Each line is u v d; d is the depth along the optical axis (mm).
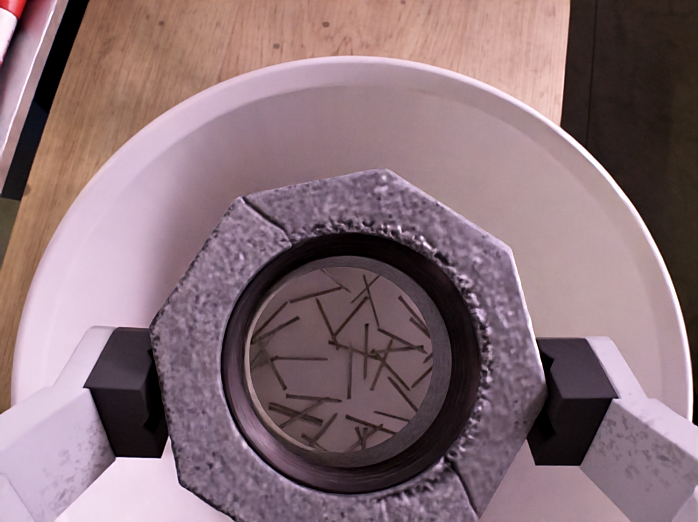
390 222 86
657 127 1504
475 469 81
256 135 245
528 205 260
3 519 60
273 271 86
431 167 284
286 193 85
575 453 87
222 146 239
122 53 494
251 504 78
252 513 78
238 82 213
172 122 210
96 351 85
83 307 219
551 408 83
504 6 524
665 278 209
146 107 486
